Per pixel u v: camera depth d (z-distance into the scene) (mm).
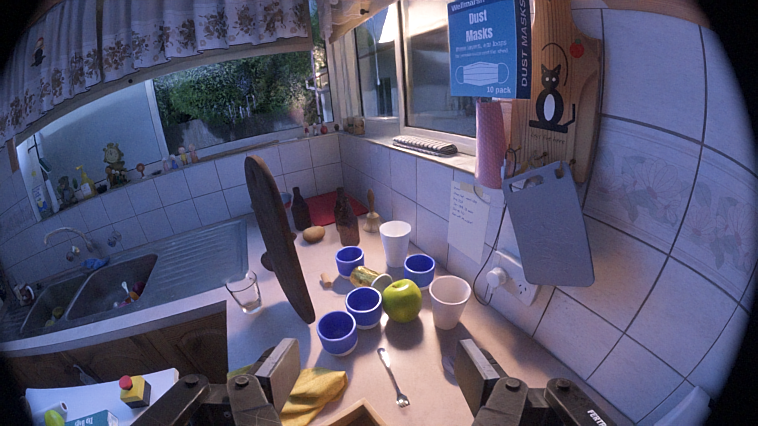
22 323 395
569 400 55
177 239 1016
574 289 357
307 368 466
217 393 71
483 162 447
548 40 271
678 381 154
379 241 886
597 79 232
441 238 702
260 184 429
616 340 281
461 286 532
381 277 662
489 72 320
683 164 162
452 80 391
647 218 225
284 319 591
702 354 122
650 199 217
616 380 273
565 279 320
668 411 152
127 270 884
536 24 276
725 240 109
